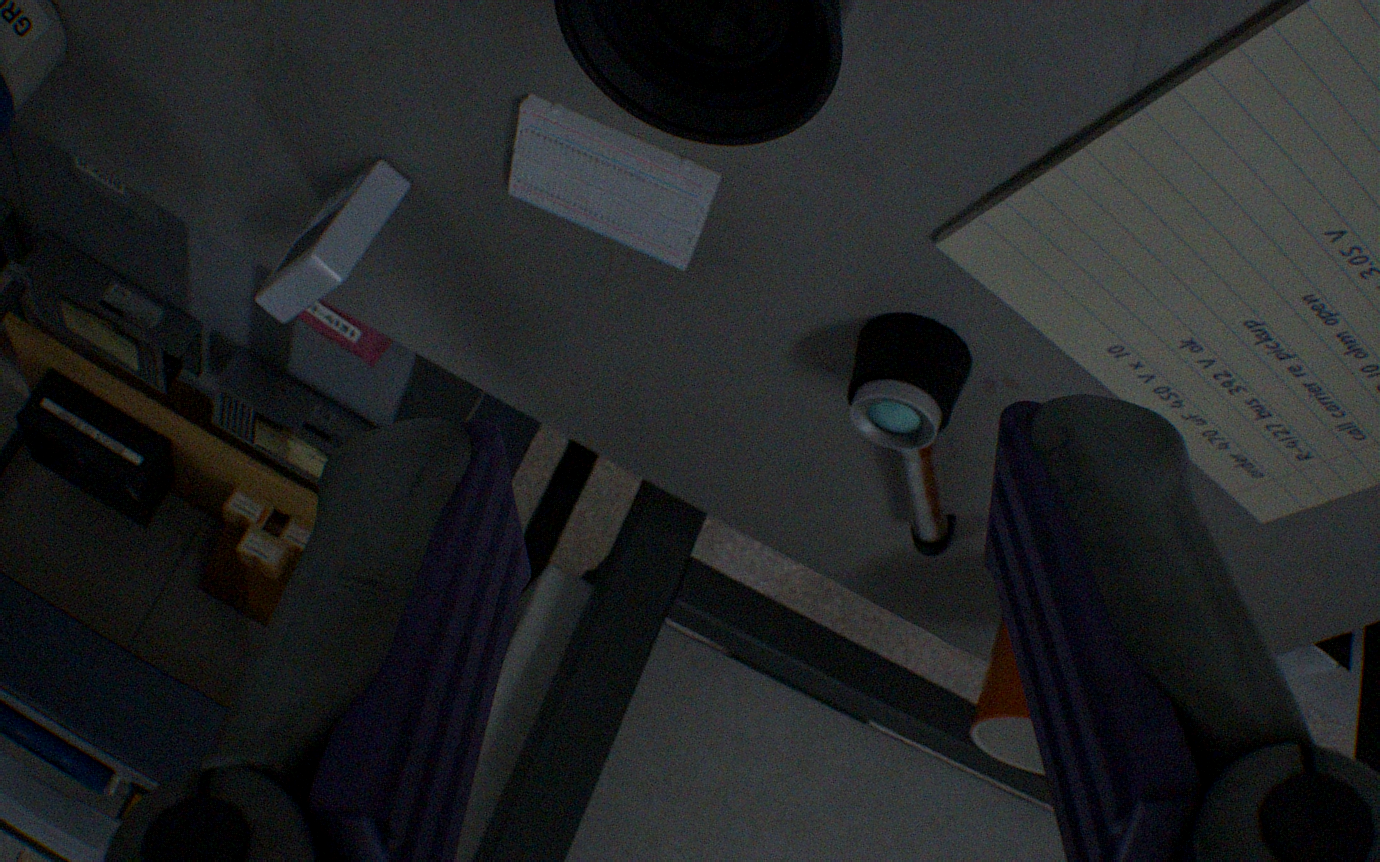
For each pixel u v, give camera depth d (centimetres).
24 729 73.2
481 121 44.5
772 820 65.9
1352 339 36.5
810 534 63.2
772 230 44.1
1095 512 6.9
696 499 64.5
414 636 6.5
